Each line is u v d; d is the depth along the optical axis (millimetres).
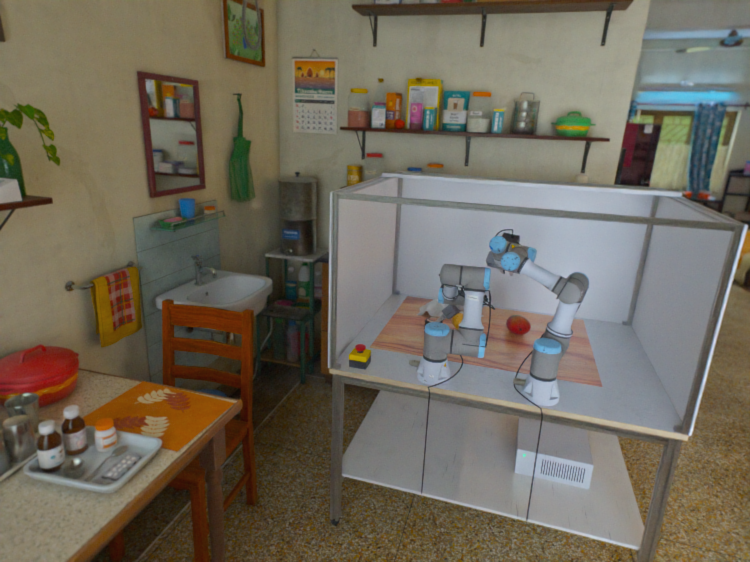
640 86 7665
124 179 2040
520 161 2884
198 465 1765
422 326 2316
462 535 2083
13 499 1175
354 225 1969
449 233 2584
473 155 2947
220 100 2596
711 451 2727
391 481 2036
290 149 3257
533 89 2763
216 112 2575
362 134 3093
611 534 1831
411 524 2126
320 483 2338
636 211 2311
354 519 2139
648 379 1920
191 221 2352
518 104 2661
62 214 1788
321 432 2716
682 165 7879
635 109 7851
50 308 1789
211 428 1457
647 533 1720
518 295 2572
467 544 2041
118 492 1203
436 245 2621
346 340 2054
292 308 3249
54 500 1175
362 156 3132
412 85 2846
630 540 1811
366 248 2168
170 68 2220
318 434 2698
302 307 3244
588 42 2633
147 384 1673
